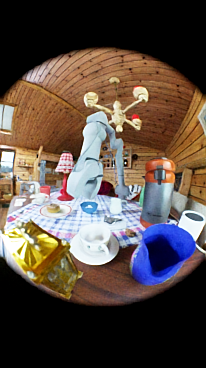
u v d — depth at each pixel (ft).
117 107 1.286
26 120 2.582
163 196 0.678
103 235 0.606
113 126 5.428
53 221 0.826
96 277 0.206
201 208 0.491
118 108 1.264
